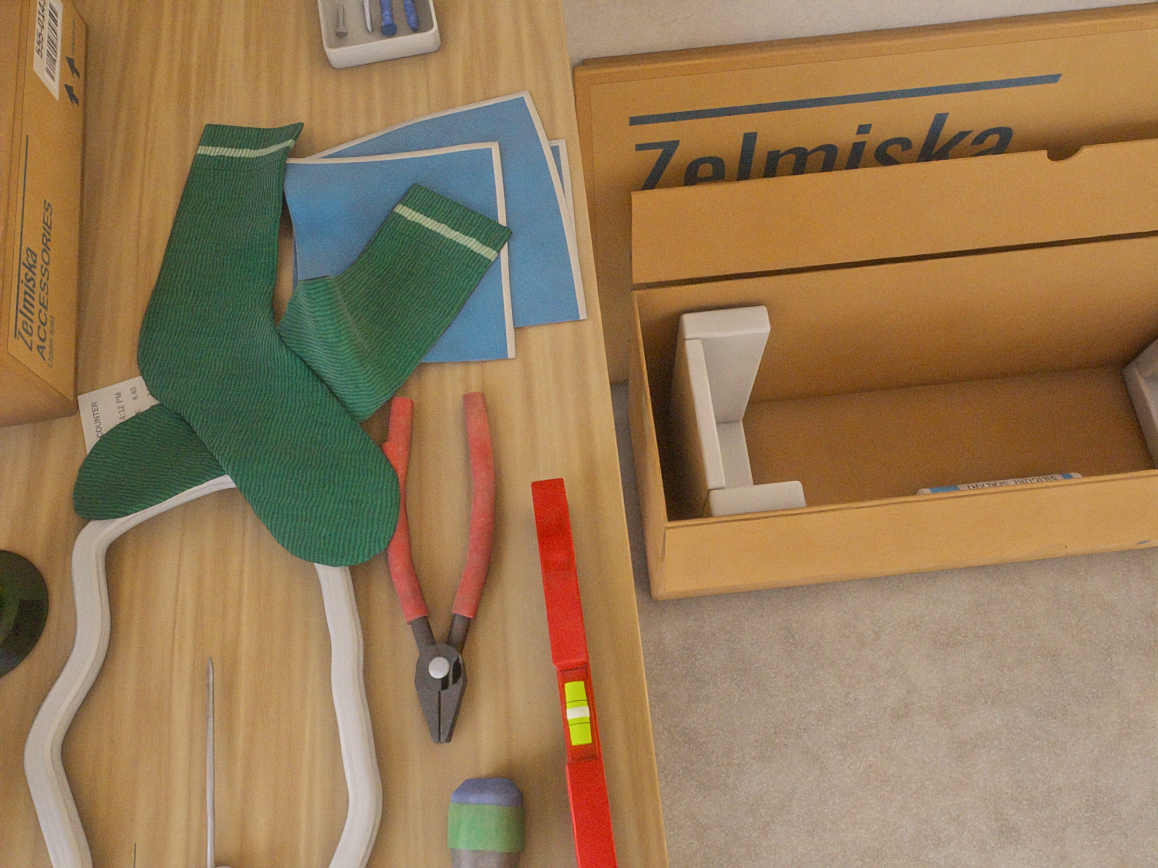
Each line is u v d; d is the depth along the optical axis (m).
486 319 0.560
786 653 1.252
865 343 1.235
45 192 0.556
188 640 0.498
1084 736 1.204
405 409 0.531
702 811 1.182
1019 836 1.162
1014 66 0.908
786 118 0.940
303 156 0.614
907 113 0.951
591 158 0.964
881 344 1.243
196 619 0.502
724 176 1.009
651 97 0.897
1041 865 1.150
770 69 0.880
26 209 0.531
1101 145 0.950
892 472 1.338
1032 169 0.966
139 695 0.488
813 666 1.245
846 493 1.328
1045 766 1.192
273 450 0.517
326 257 0.578
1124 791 1.178
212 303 0.570
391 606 0.502
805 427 1.367
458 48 0.645
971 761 1.196
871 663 1.245
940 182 0.969
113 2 0.669
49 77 0.586
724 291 1.073
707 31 0.862
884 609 1.271
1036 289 1.146
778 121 0.943
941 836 1.165
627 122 0.923
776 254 1.037
